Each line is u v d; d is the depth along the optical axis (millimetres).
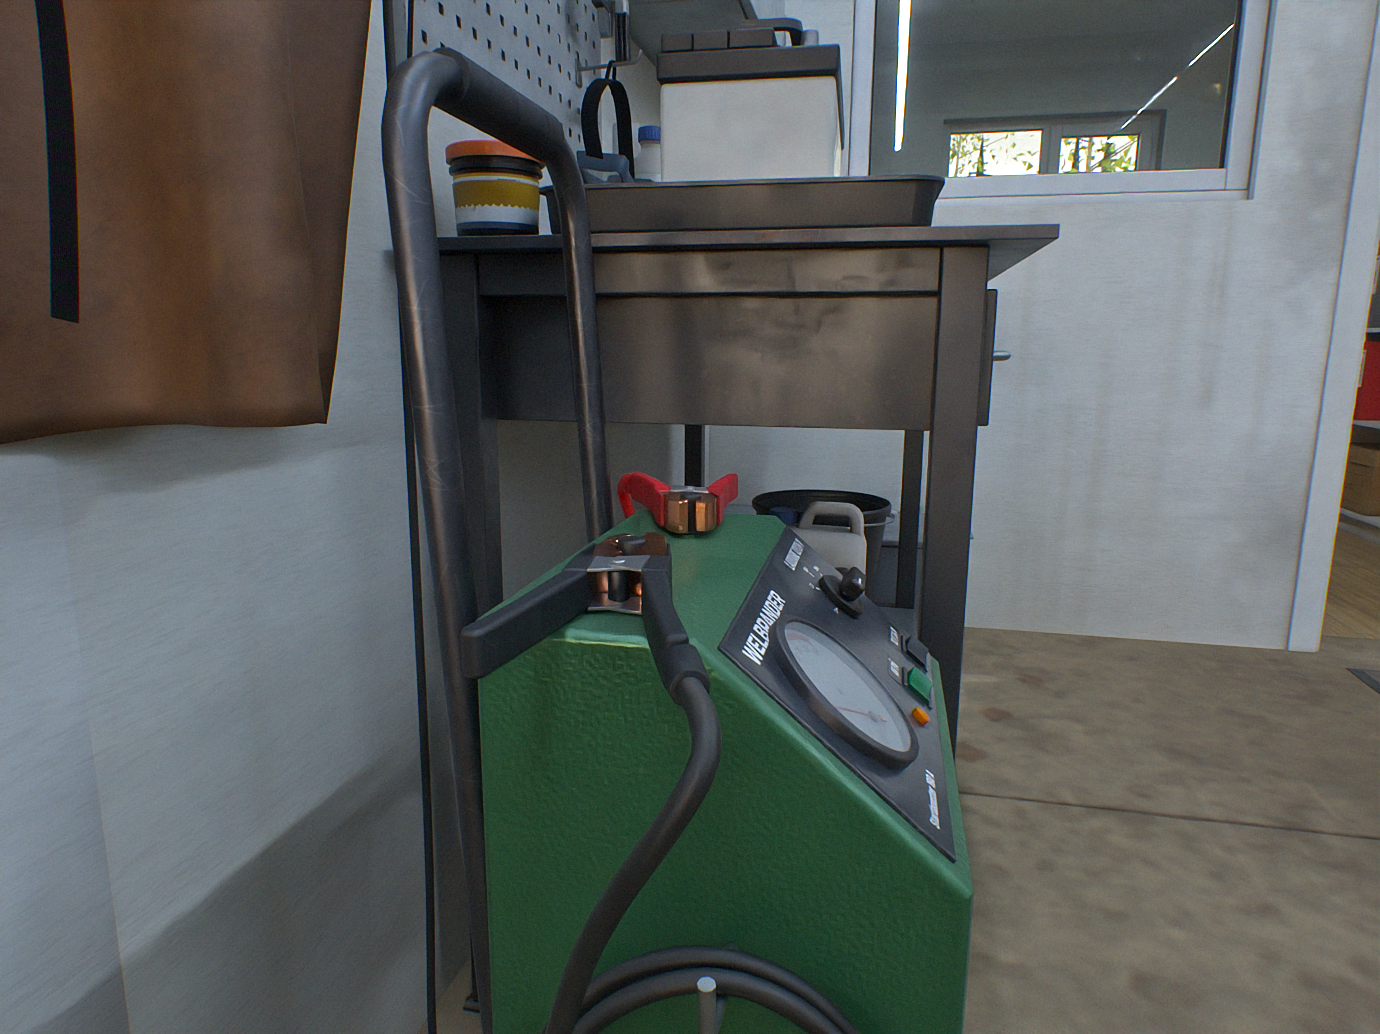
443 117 951
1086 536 2305
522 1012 461
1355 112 2008
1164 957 1118
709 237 778
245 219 462
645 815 424
